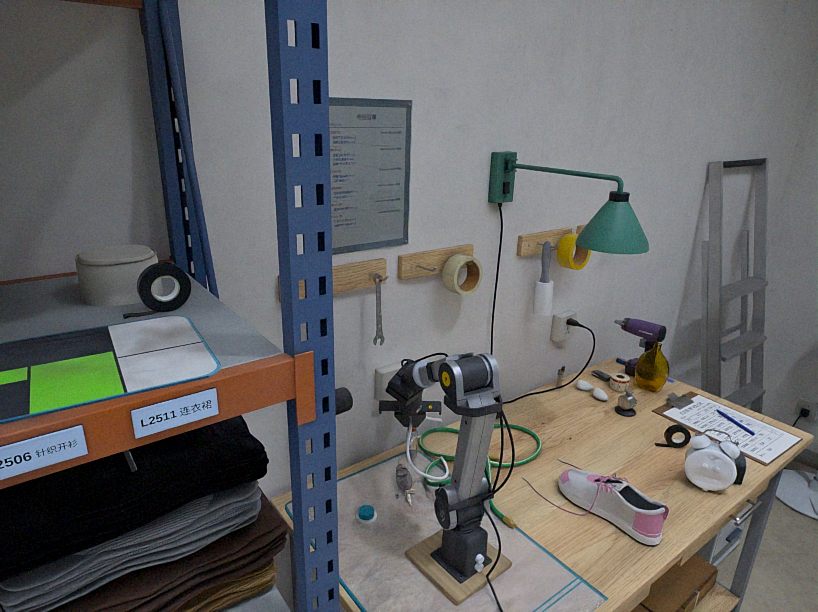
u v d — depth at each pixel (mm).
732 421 1622
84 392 521
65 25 812
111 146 892
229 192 1030
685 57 1813
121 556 649
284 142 528
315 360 624
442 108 1273
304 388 622
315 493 682
